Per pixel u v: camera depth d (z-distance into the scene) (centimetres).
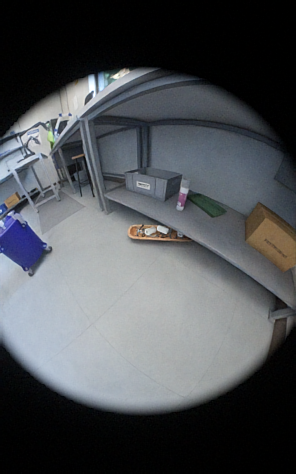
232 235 48.3
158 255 65.6
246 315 34.2
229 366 18.6
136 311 44.0
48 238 77.7
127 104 28.1
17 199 126.1
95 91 55.2
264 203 48.4
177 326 38.1
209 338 31.6
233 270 54.7
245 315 34.4
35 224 95.9
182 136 62.2
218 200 80.3
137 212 97.6
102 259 63.9
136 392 16.8
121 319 41.2
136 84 12.6
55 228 87.0
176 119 48.6
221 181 67.7
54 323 35.1
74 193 147.9
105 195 81.7
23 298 39.6
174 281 53.9
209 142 52.5
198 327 36.4
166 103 26.2
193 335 34.2
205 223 54.8
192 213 61.2
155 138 77.9
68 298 45.9
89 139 46.3
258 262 35.1
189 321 39.1
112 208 104.2
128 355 29.7
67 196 142.3
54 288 48.6
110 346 32.1
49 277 53.1
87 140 51.1
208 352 27.0
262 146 26.4
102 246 71.0
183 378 20.3
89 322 38.9
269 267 32.0
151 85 11.8
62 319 37.6
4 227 30.7
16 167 57.9
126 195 78.4
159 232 75.6
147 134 73.1
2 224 28.9
